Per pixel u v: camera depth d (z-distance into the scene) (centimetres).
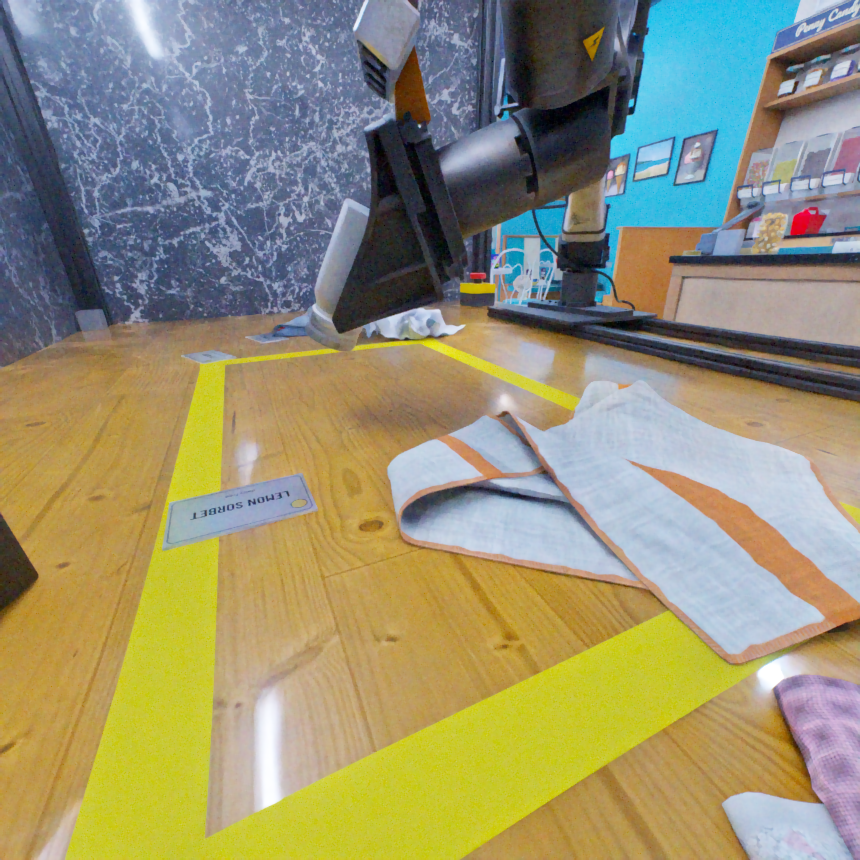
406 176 22.8
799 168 328.6
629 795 10.6
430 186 24.3
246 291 96.8
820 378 38.9
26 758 11.8
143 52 76.6
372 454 29.0
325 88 89.0
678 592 16.5
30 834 10.3
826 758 10.4
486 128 25.4
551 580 17.6
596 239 65.4
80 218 80.8
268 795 10.8
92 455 29.5
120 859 9.8
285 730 12.2
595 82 22.0
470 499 23.3
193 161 84.5
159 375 49.4
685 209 433.2
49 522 22.1
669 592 16.5
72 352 62.4
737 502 18.4
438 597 16.9
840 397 37.9
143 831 10.2
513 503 22.9
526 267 535.8
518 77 22.1
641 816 10.3
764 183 336.7
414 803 10.5
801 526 16.9
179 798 10.8
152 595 17.1
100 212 81.6
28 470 27.6
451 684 13.4
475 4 95.0
